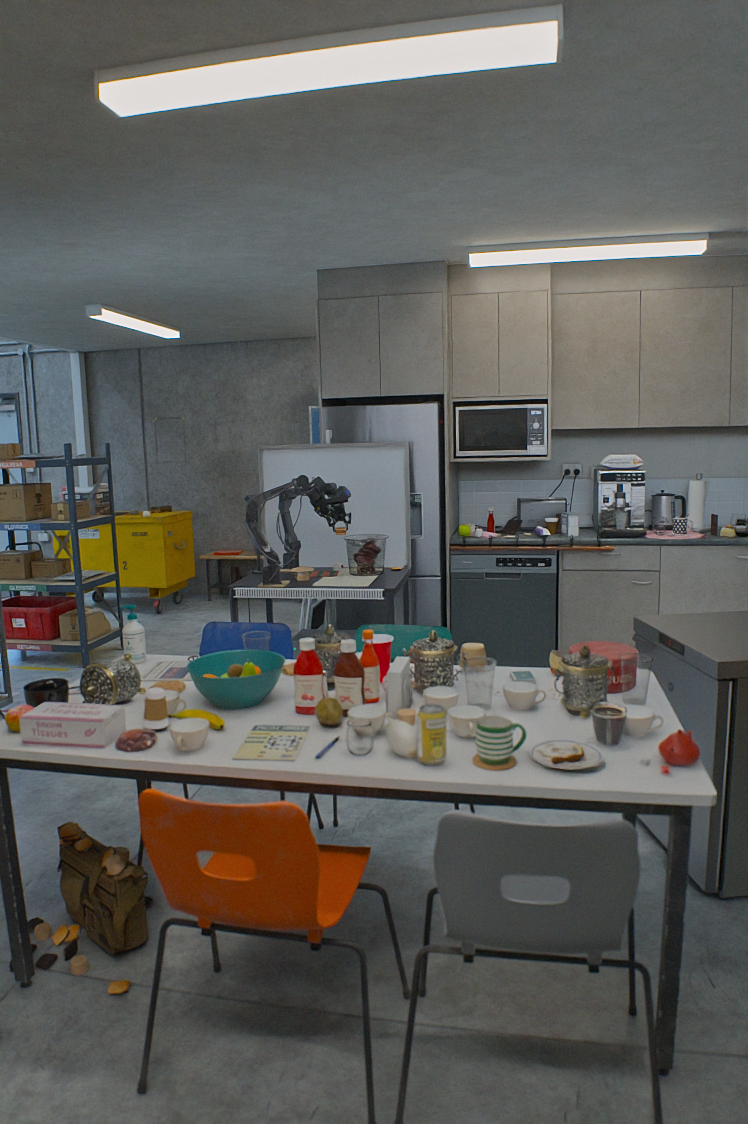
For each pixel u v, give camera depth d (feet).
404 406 13.651
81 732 5.925
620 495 13.749
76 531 16.032
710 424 13.599
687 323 13.417
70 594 22.323
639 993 6.267
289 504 13.465
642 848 8.591
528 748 5.735
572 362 13.923
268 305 17.325
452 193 9.748
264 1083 5.453
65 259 12.426
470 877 4.493
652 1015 4.795
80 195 9.306
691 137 7.912
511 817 9.446
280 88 6.142
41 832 9.282
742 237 12.009
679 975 5.227
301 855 4.644
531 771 5.330
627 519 13.934
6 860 6.267
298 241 11.911
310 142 7.942
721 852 7.482
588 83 6.671
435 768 5.431
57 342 21.821
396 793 5.471
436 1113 5.155
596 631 13.898
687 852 5.081
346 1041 5.858
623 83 6.667
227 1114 5.177
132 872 6.776
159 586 21.432
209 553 23.779
